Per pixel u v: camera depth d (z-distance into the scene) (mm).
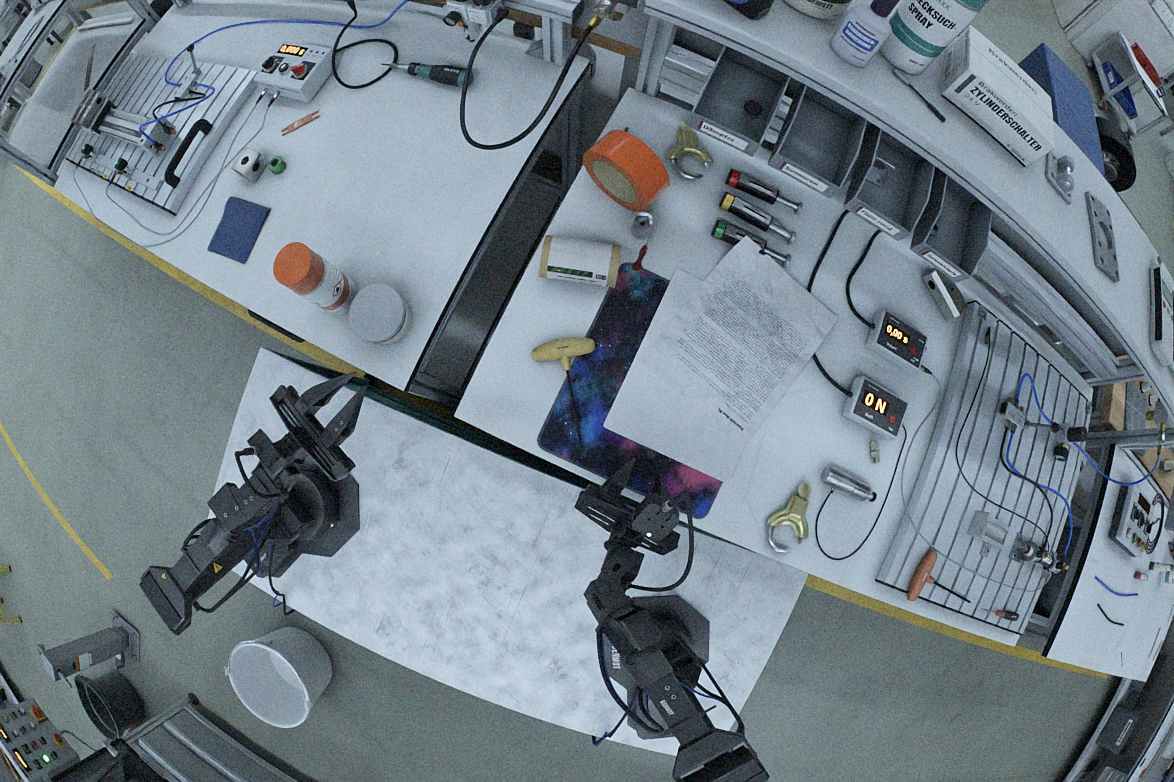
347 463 717
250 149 857
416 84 926
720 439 894
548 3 762
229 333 1707
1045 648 861
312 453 687
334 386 699
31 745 466
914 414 916
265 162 890
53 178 885
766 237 928
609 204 920
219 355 1699
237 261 882
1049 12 2168
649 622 653
